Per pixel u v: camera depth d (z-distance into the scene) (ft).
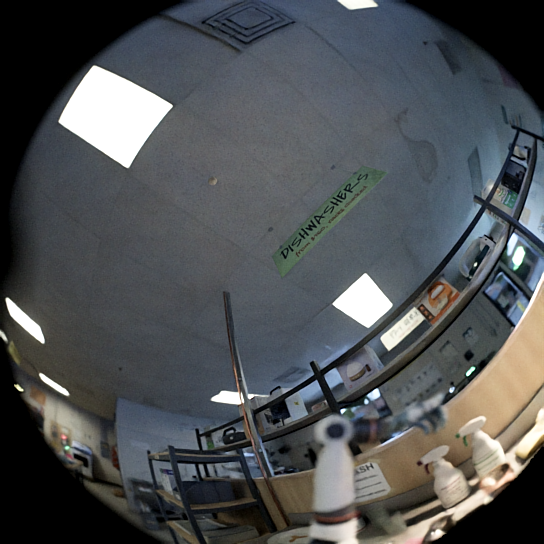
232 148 3.676
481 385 1.144
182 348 6.810
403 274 8.574
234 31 1.442
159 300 5.272
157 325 5.766
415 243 7.567
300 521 1.127
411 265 8.406
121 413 7.072
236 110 3.117
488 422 0.809
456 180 6.177
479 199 2.086
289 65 2.595
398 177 5.389
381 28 1.507
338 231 5.966
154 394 8.458
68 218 2.507
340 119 3.861
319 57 2.512
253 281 6.061
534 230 6.189
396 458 1.327
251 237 5.196
